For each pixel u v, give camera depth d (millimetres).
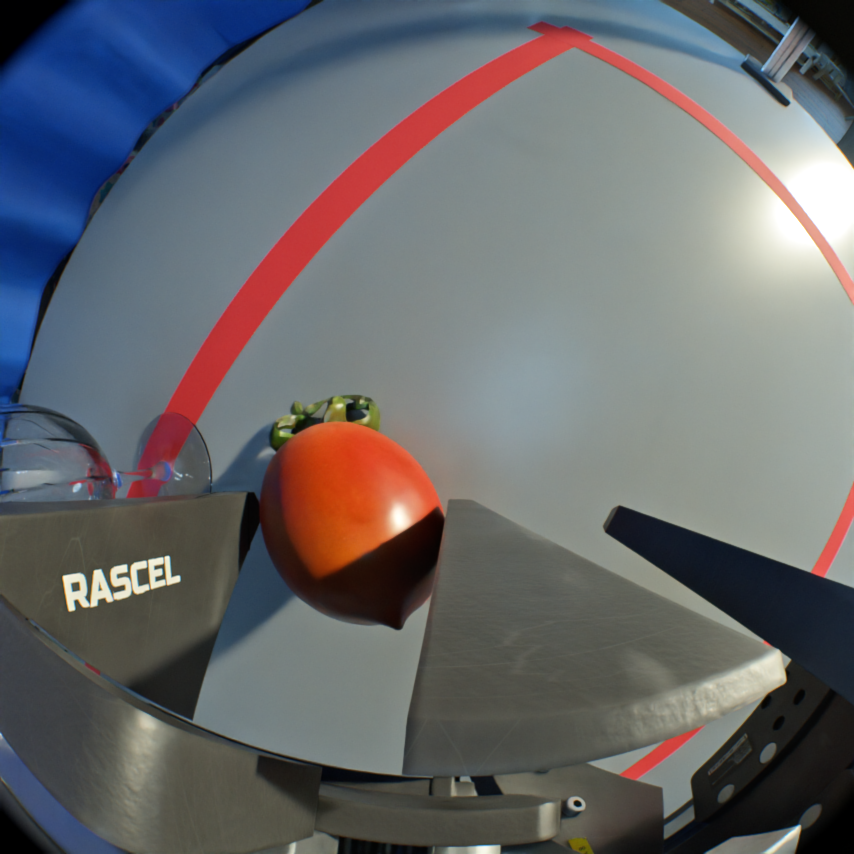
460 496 149
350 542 86
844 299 110
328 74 146
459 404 147
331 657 160
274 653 164
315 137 149
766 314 125
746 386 129
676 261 131
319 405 142
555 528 145
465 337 146
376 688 158
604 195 134
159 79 126
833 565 119
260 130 153
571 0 117
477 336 145
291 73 149
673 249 131
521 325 143
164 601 63
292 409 145
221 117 156
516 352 143
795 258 117
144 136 248
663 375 136
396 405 150
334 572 85
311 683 163
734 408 131
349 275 150
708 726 135
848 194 90
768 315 124
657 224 131
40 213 122
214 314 159
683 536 55
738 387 130
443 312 146
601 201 134
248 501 107
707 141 120
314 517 89
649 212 131
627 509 69
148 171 165
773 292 123
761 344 126
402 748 159
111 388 172
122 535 54
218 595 85
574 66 127
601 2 112
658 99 122
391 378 150
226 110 156
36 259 155
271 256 154
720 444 133
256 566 162
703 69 108
